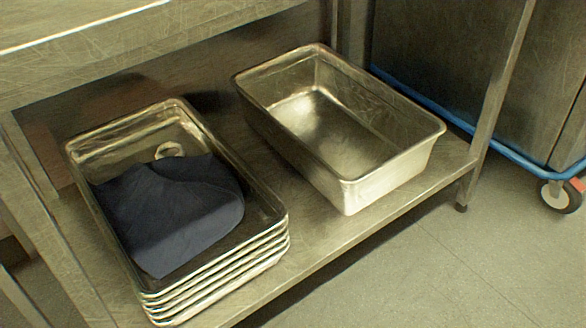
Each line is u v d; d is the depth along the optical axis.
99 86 1.221
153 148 1.206
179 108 1.259
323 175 1.123
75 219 1.180
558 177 1.290
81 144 1.167
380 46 1.645
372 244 1.355
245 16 0.591
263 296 1.005
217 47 1.365
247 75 1.356
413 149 1.089
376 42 1.653
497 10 1.217
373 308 1.214
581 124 1.168
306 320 1.199
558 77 1.160
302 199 1.194
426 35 1.449
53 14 0.474
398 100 1.239
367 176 1.034
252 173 1.037
